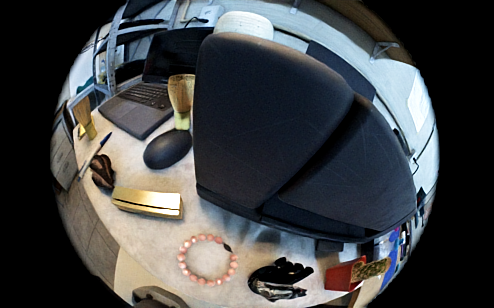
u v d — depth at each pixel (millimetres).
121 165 134
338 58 181
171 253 93
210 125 59
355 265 68
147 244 87
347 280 53
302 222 115
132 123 176
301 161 56
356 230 115
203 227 129
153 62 274
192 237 110
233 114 51
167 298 82
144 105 222
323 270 106
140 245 81
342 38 181
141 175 141
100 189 91
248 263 110
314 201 72
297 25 224
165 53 257
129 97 228
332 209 73
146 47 382
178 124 209
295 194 74
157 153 142
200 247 111
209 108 53
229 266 103
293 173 64
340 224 120
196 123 62
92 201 70
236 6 210
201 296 64
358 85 193
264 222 104
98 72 392
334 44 219
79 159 80
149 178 144
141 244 83
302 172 65
